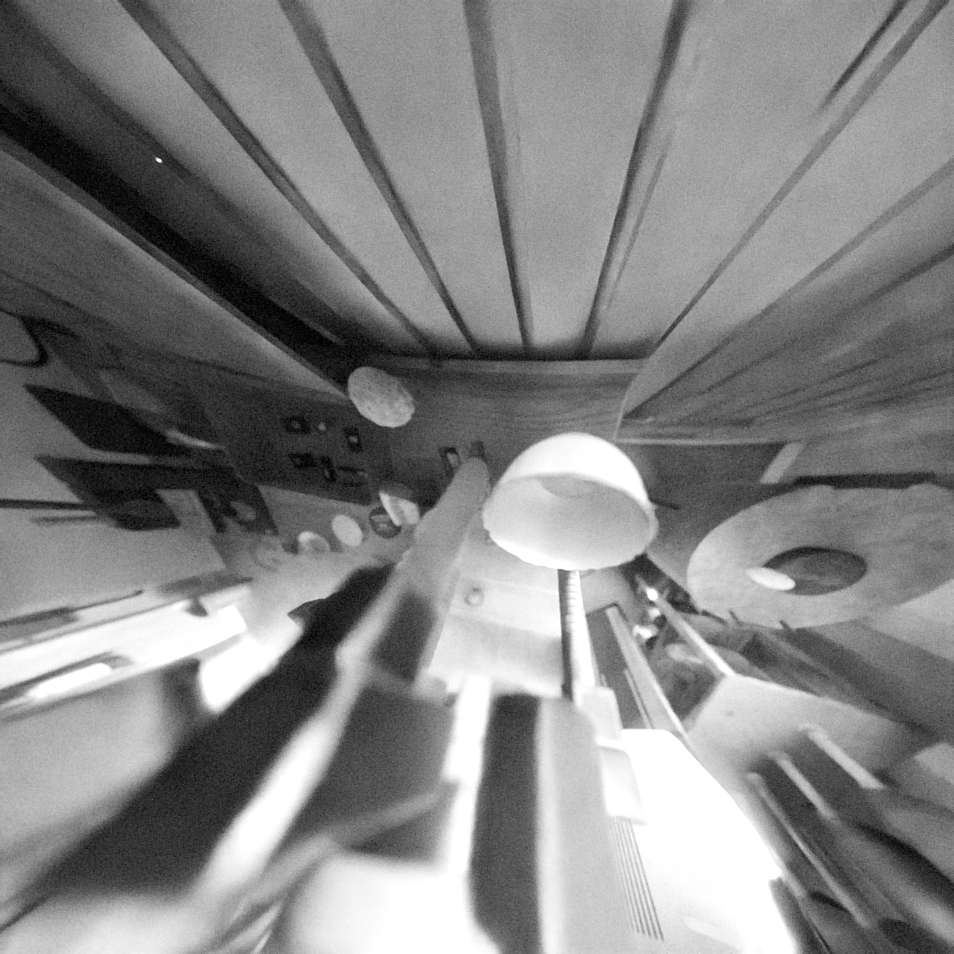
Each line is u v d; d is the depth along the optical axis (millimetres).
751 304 250
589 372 323
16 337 546
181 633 2088
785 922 337
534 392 383
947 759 639
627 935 51
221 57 154
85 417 471
